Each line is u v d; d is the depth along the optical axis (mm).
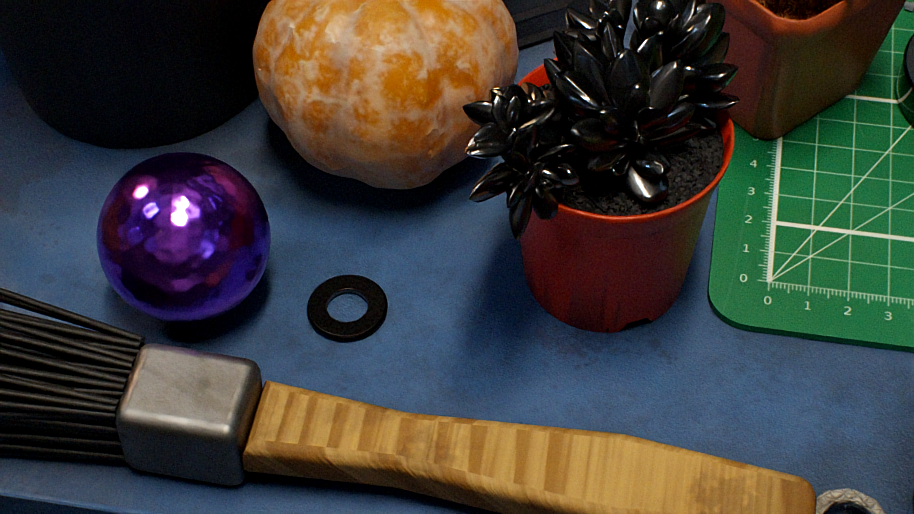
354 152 401
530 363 394
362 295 407
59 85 423
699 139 374
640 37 369
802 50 398
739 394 387
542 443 362
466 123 403
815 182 426
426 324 402
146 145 441
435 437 362
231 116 449
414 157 400
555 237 371
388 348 398
